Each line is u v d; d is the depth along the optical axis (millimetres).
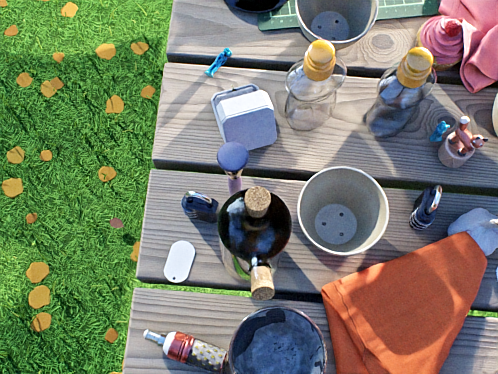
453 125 794
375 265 727
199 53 821
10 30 1666
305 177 793
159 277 739
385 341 704
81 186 1544
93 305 1462
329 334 720
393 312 713
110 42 1656
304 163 779
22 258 1493
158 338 696
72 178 1550
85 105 1605
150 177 774
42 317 1454
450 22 750
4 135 1582
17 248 1500
